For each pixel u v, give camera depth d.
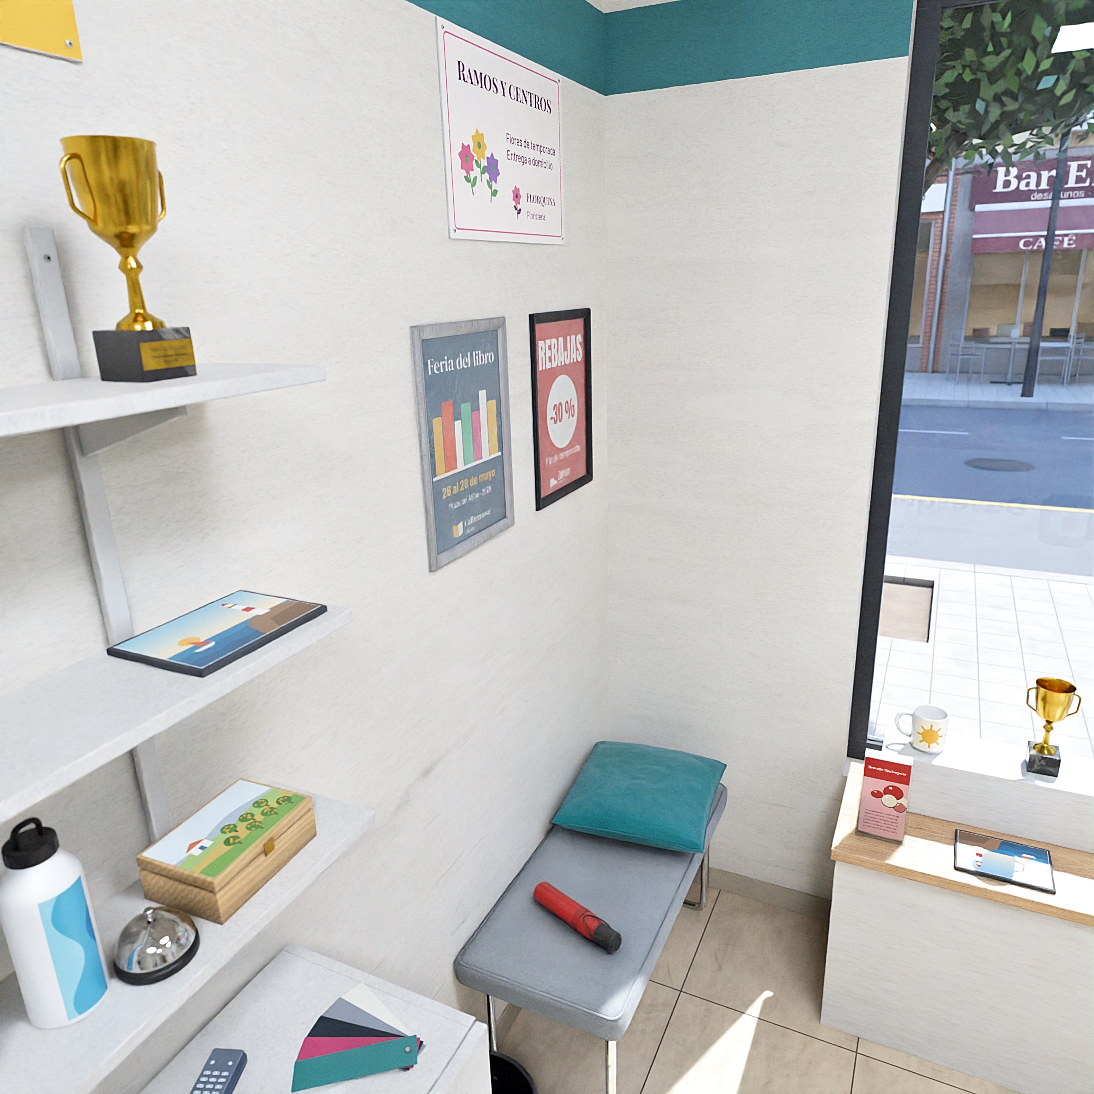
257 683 1.182
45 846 0.767
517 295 1.753
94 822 0.967
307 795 1.056
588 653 2.356
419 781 1.607
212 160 1.017
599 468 2.280
